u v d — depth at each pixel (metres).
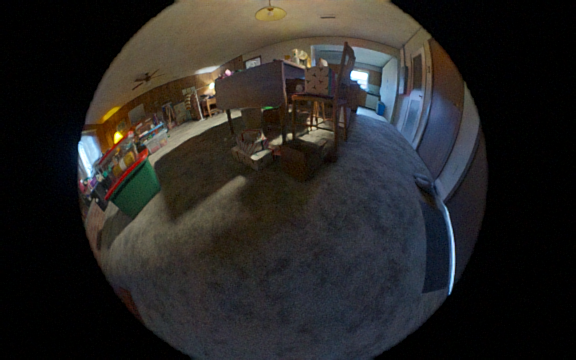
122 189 0.309
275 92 0.747
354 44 1.356
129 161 0.381
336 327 0.133
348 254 0.377
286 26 1.230
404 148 1.112
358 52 2.037
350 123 1.742
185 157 1.112
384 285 0.214
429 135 0.684
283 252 0.419
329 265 0.356
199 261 0.355
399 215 0.452
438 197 0.424
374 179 0.696
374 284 0.238
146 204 0.558
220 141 1.321
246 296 0.269
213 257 0.383
